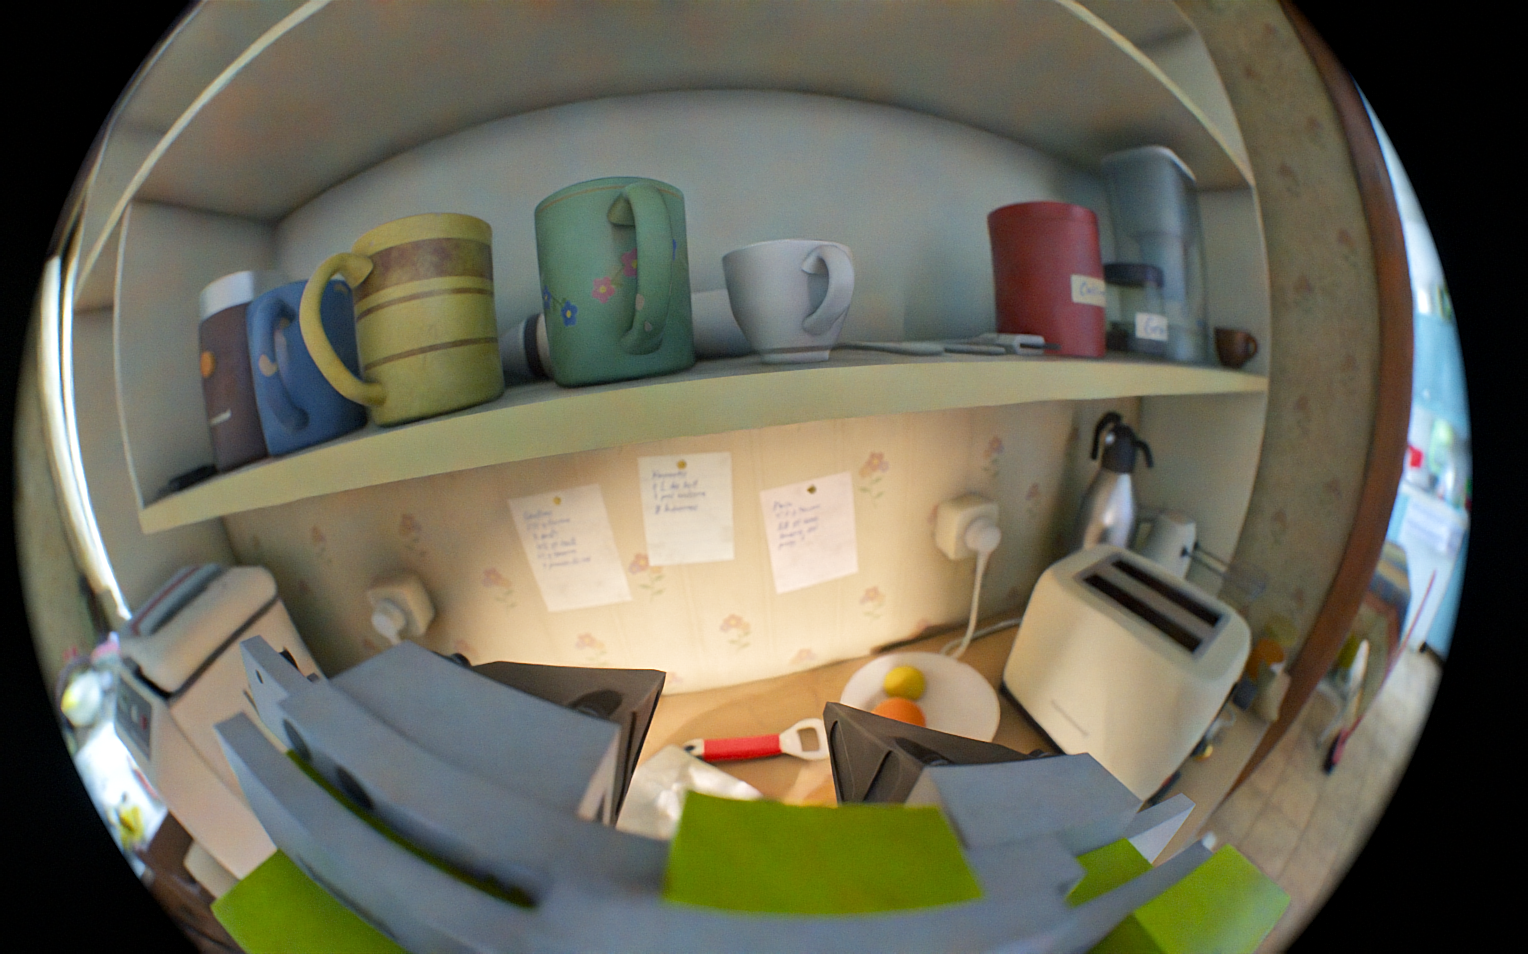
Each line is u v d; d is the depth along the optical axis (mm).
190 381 139
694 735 424
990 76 220
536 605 426
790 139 315
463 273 150
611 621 446
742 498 428
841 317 185
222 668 149
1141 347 242
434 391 151
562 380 183
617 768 57
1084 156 318
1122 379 180
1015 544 523
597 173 299
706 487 414
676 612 456
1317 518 182
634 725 69
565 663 455
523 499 385
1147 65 109
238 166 97
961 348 225
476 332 164
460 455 136
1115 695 235
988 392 165
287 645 255
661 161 306
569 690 69
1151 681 201
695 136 302
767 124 307
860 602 497
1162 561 397
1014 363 163
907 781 56
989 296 394
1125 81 143
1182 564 377
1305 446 205
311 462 121
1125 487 399
